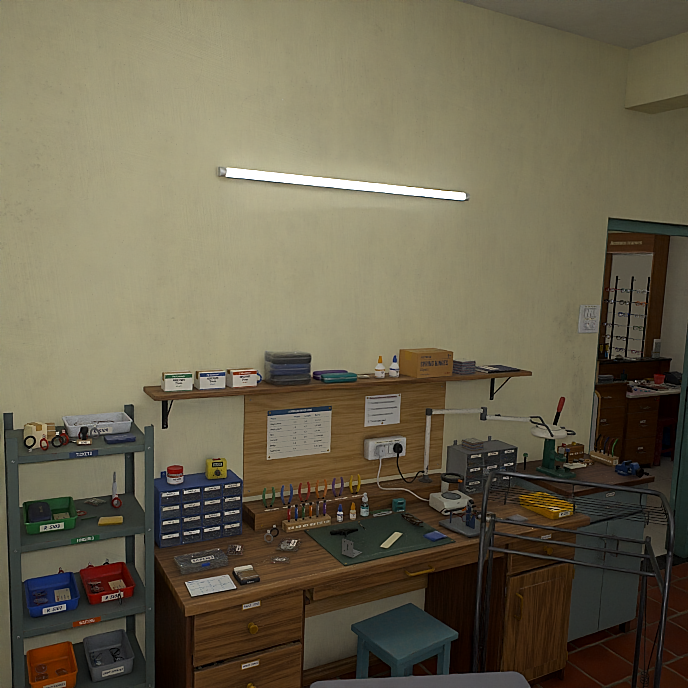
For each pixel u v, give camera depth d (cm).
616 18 304.2
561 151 331.6
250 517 263.0
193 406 256.1
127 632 253.1
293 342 273.3
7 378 223.3
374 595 306.9
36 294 224.3
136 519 221.9
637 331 739.8
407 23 279.8
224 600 207.1
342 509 277.8
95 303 233.8
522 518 280.3
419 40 283.7
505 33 305.3
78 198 226.8
